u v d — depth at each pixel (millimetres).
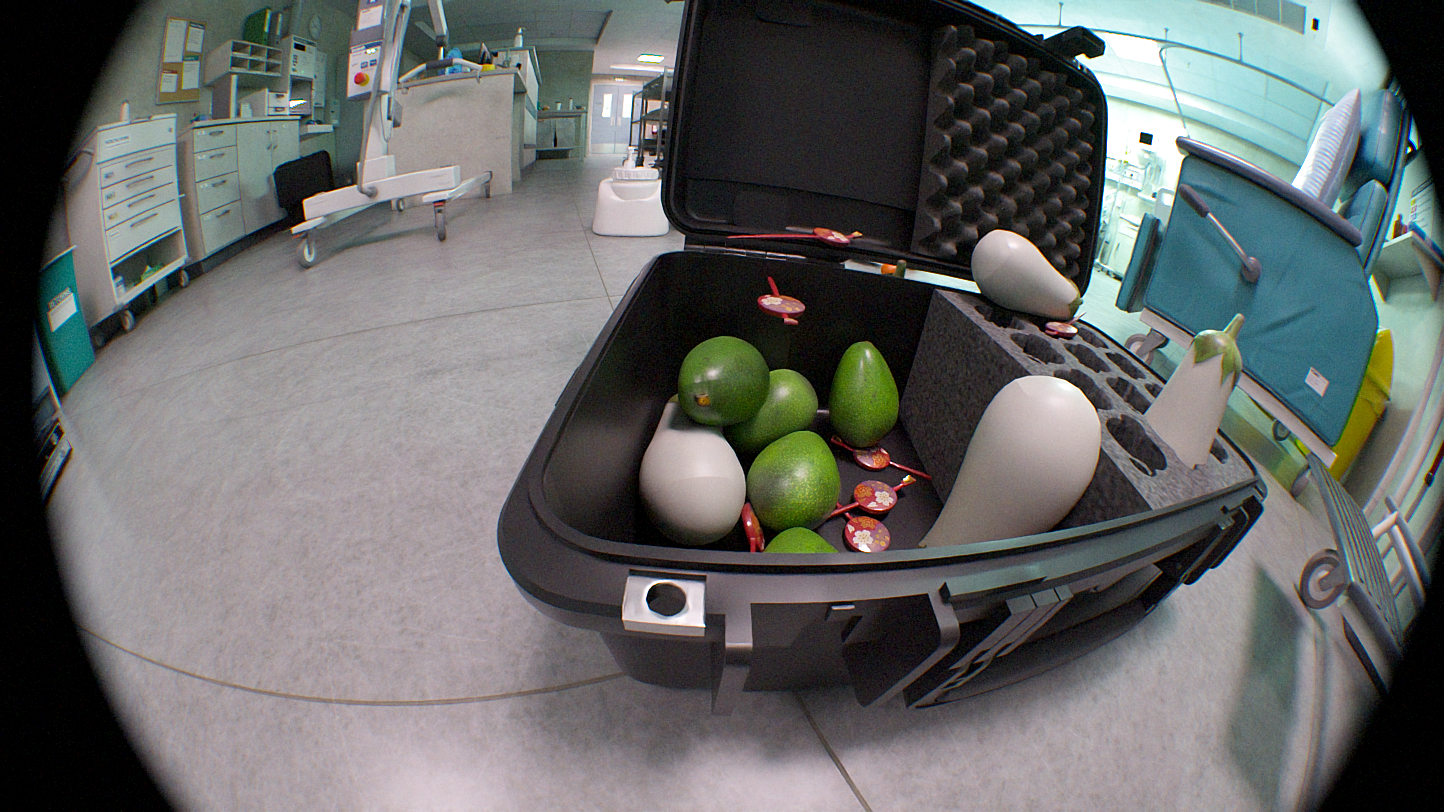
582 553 100
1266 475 397
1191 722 107
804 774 153
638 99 9752
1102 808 88
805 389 363
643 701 183
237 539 147
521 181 2618
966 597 97
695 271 369
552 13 4194
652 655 150
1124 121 2971
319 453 268
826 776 152
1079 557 108
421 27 3153
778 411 344
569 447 145
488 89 1575
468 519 266
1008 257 318
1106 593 174
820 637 138
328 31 1609
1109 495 159
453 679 161
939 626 90
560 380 449
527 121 2667
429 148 1580
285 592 145
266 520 181
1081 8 1666
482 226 1165
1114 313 1416
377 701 125
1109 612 163
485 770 121
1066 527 187
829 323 399
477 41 4785
